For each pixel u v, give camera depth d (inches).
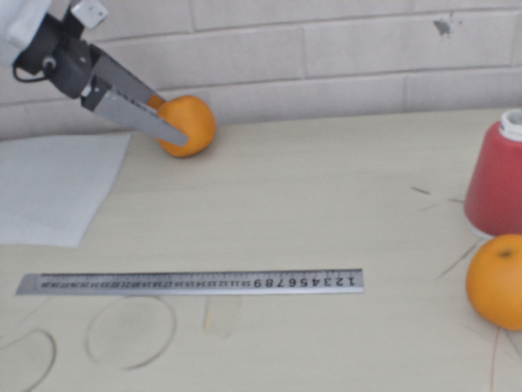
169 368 16.39
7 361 17.22
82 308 18.65
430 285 17.61
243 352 16.53
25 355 17.34
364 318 16.95
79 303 18.84
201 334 17.24
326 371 15.68
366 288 17.86
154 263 19.94
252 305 17.90
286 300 17.89
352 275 18.27
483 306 15.14
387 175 22.21
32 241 21.62
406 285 17.74
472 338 15.87
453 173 21.80
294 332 16.87
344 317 17.08
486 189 17.77
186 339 17.15
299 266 18.98
